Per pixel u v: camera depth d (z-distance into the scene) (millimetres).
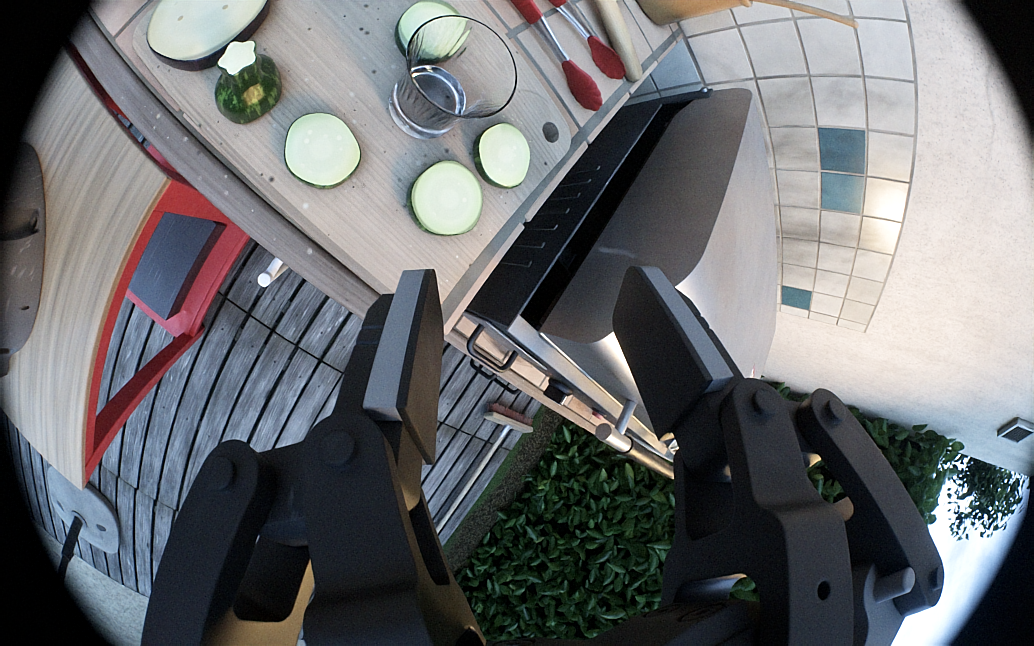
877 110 203
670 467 466
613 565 1122
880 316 496
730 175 230
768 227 375
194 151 90
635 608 952
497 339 428
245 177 118
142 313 469
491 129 179
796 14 190
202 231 450
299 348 864
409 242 174
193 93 70
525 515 1596
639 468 1383
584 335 238
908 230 298
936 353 360
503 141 186
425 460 52
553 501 1559
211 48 61
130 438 421
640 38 284
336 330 936
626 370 260
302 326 857
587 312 249
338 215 144
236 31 66
